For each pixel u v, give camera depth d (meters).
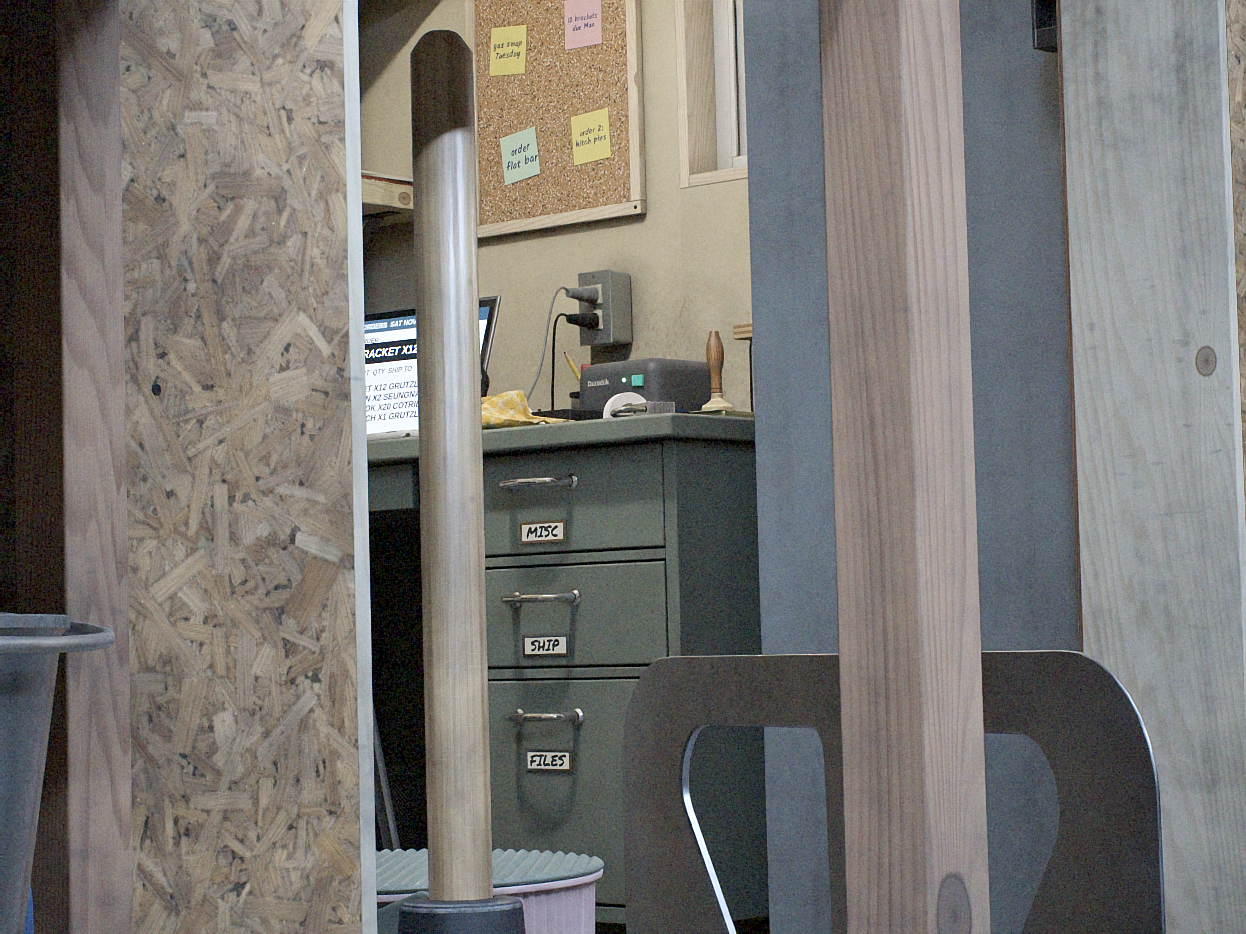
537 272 4.567
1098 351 2.369
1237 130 2.316
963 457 1.056
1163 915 1.052
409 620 4.671
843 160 1.059
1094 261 2.374
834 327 1.059
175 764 1.466
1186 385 2.315
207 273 1.501
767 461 2.792
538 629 3.683
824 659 1.274
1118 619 2.350
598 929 4.446
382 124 4.807
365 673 1.568
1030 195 2.603
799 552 2.764
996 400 2.621
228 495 1.503
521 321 4.587
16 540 1.375
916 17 1.050
